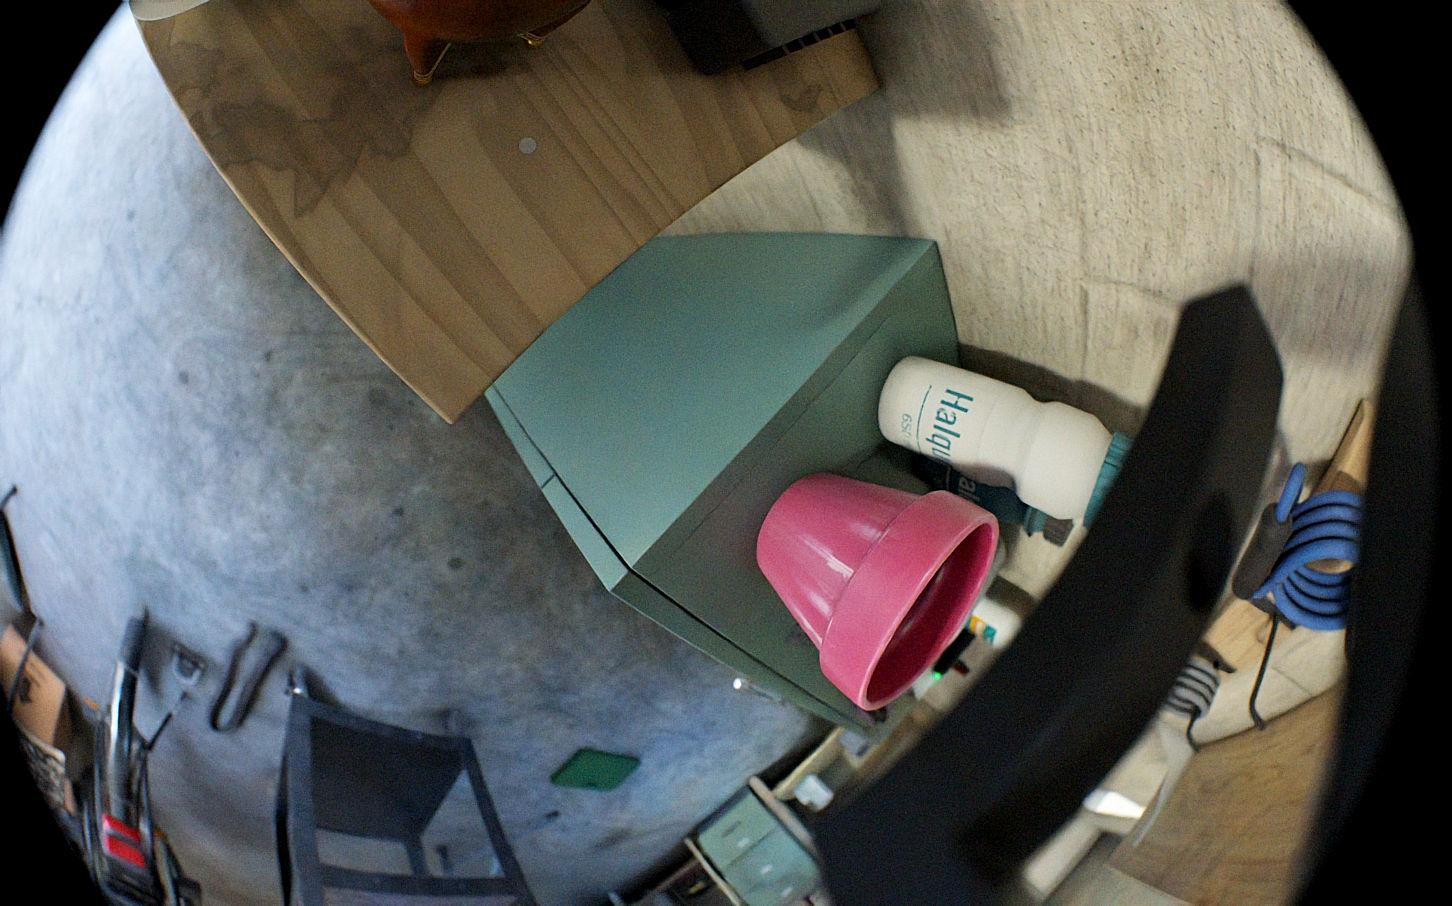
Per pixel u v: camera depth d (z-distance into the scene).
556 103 0.149
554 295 0.185
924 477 0.403
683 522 0.275
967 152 0.231
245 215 0.509
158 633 0.552
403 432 0.905
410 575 1.020
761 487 0.302
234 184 0.086
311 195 0.110
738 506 0.297
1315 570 0.101
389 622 1.019
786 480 0.314
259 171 0.091
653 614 0.293
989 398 0.270
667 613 0.300
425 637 1.097
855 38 0.205
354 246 0.129
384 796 0.949
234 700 0.744
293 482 0.772
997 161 0.219
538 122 0.149
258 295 0.597
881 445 0.367
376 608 0.986
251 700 0.784
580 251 0.184
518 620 1.259
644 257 0.629
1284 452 0.135
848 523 0.259
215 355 0.569
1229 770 0.227
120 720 0.204
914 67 0.203
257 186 0.093
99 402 0.352
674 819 2.402
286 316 0.656
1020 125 0.185
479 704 1.278
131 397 0.428
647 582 0.287
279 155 0.093
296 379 0.714
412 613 1.054
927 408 0.302
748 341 0.350
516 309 0.178
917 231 0.325
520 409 0.503
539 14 0.079
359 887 0.449
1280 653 0.174
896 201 0.316
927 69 0.198
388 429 0.881
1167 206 0.140
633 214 0.189
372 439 0.865
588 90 0.153
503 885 0.705
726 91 0.184
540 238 0.172
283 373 0.691
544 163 0.159
